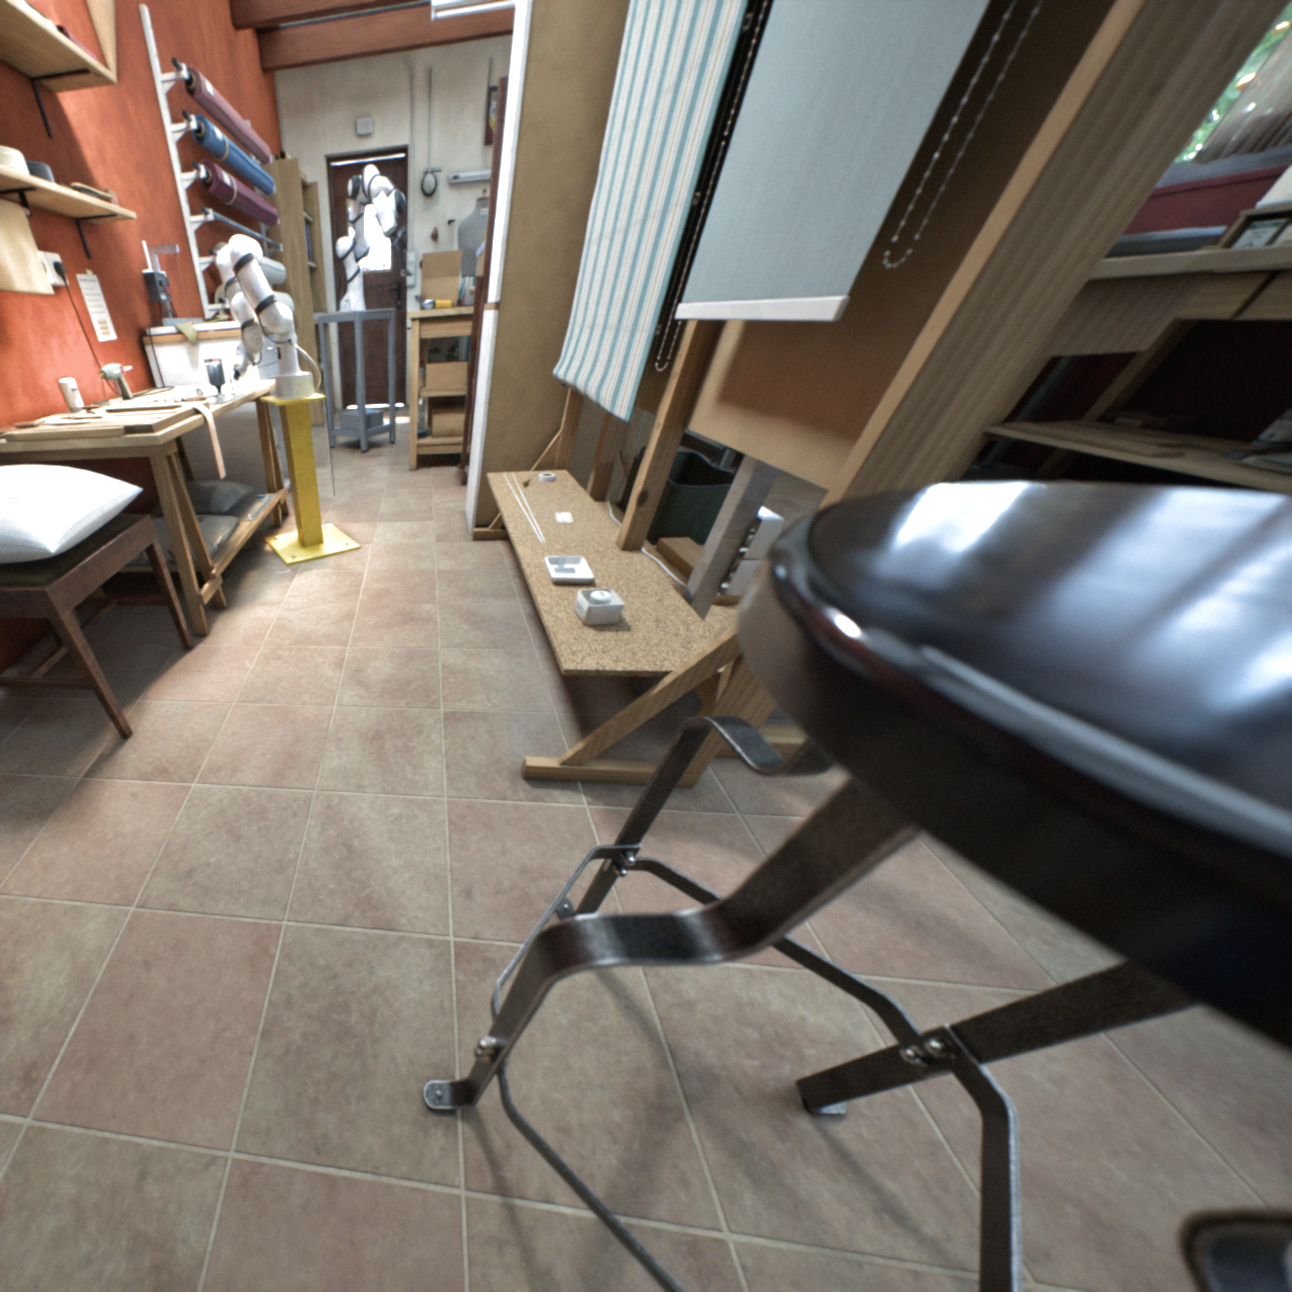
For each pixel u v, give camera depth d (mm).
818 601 169
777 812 938
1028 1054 626
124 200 2062
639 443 1875
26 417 1584
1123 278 581
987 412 606
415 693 1306
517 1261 517
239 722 1256
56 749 1217
